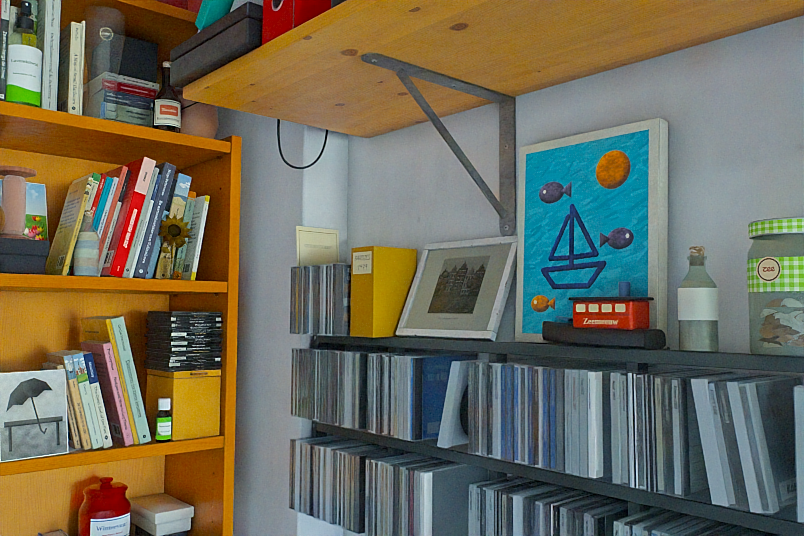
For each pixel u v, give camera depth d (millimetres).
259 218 1492
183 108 1397
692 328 794
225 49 1008
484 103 1156
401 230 1311
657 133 903
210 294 1473
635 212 917
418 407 1059
